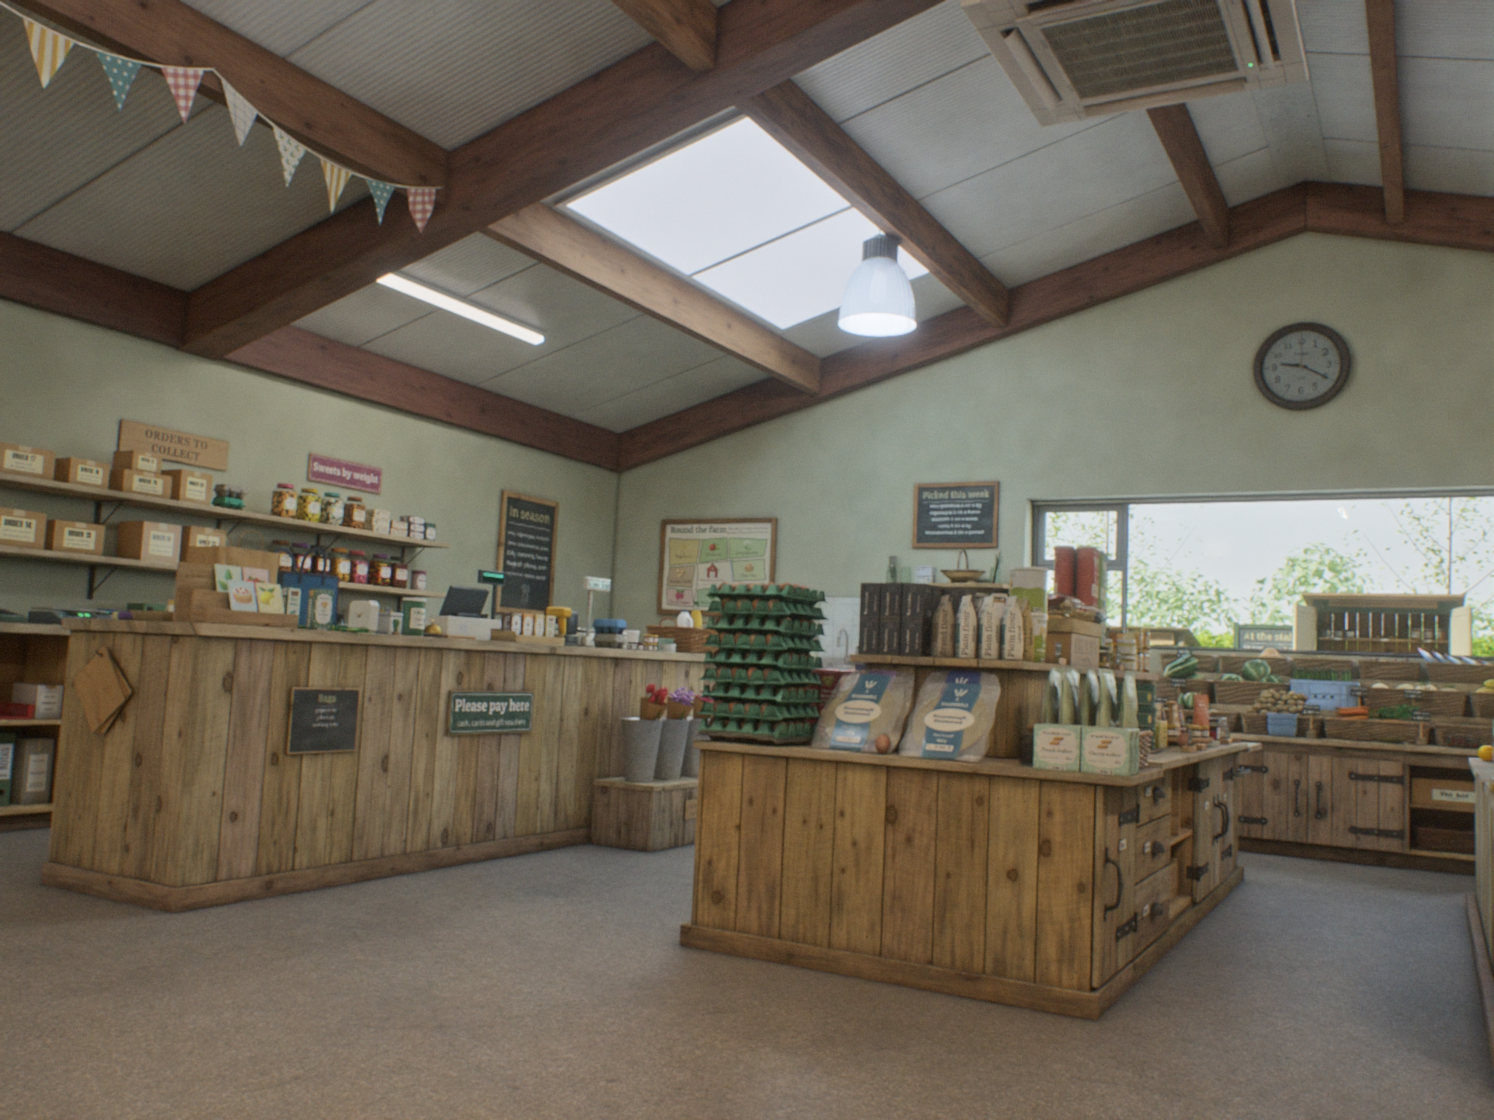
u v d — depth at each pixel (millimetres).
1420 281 7282
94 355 6079
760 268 7371
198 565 4130
